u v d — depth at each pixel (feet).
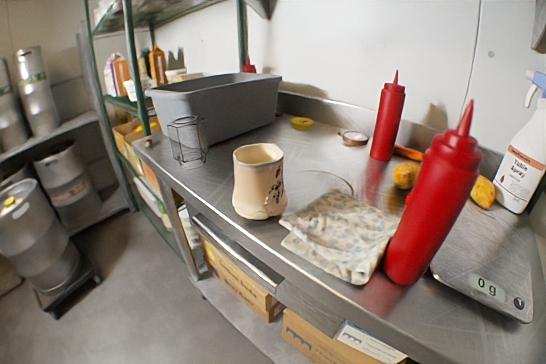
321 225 1.028
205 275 3.379
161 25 3.705
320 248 0.905
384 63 1.705
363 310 0.686
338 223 1.036
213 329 3.206
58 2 3.088
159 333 3.051
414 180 1.164
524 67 0.882
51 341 2.444
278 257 0.913
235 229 1.080
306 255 0.888
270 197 0.998
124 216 5.504
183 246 2.808
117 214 5.565
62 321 2.835
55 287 2.880
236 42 2.766
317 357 2.101
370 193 1.262
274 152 1.072
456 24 1.122
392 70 1.686
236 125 1.938
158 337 2.990
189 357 2.775
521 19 0.729
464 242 0.817
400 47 1.537
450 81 1.376
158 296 3.646
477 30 1.031
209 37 3.072
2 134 2.681
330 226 1.021
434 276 0.714
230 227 1.110
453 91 1.394
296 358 2.314
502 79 1.056
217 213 1.151
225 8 2.592
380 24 1.547
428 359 0.540
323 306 0.986
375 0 1.455
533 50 0.769
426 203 0.572
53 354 2.263
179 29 3.499
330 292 0.768
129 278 3.909
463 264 0.719
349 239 0.952
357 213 1.093
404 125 1.742
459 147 0.471
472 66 1.199
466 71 1.245
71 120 4.159
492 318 0.541
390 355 1.456
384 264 0.801
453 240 0.836
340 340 1.794
